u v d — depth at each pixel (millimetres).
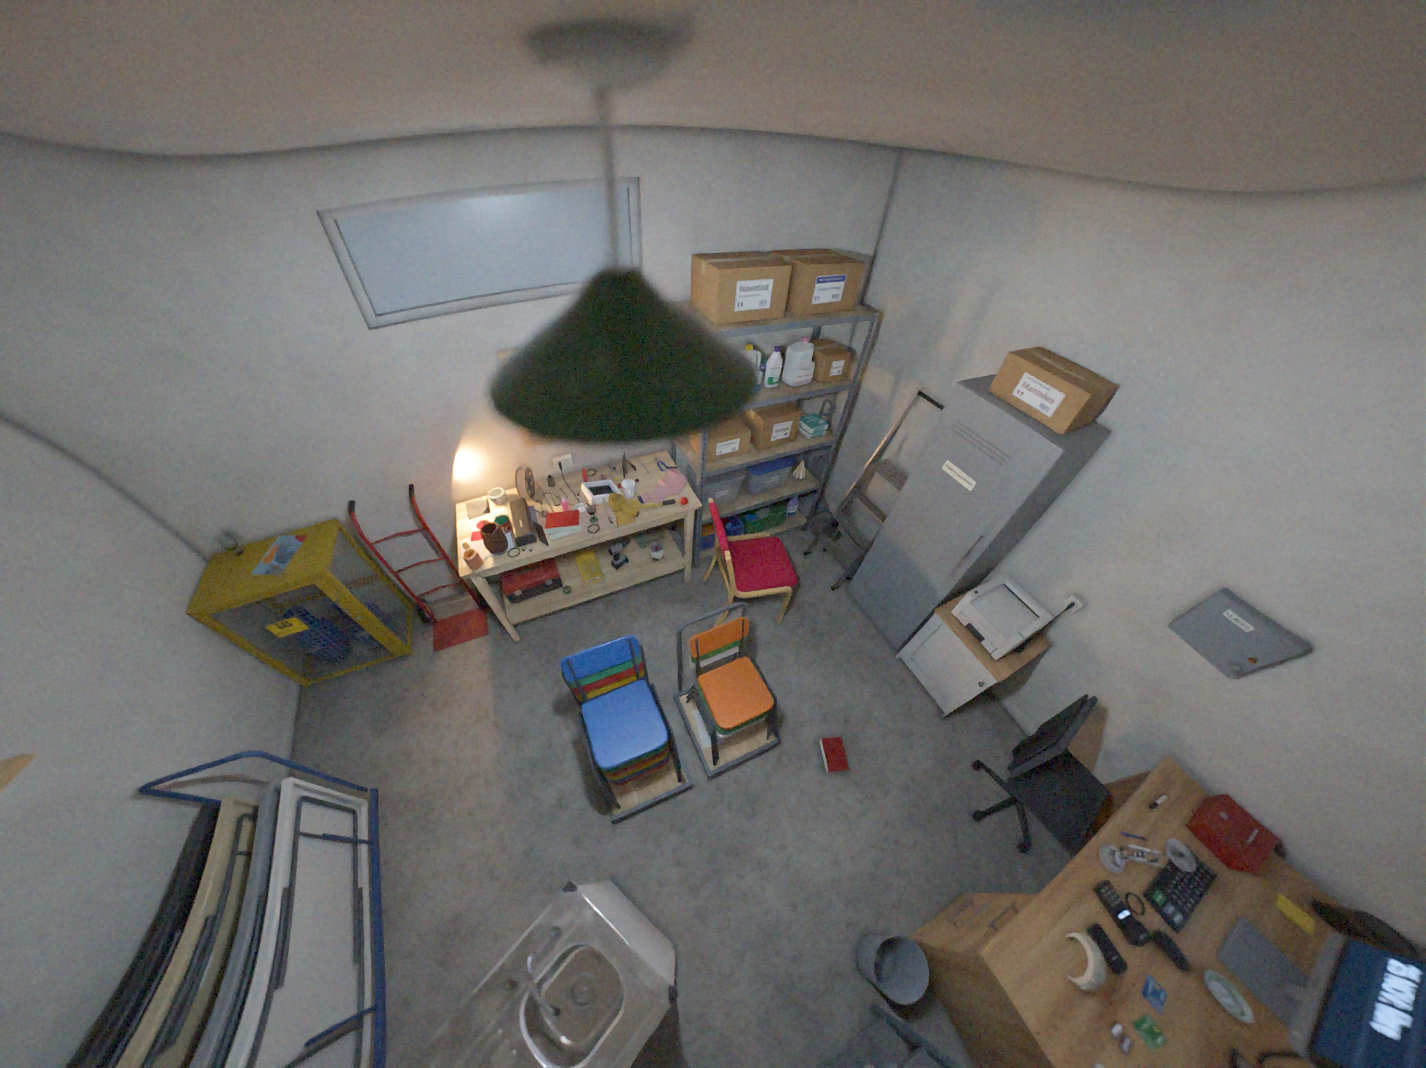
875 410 2926
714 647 1996
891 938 1662
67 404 1318
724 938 1747
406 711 2437
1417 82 251
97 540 1435
